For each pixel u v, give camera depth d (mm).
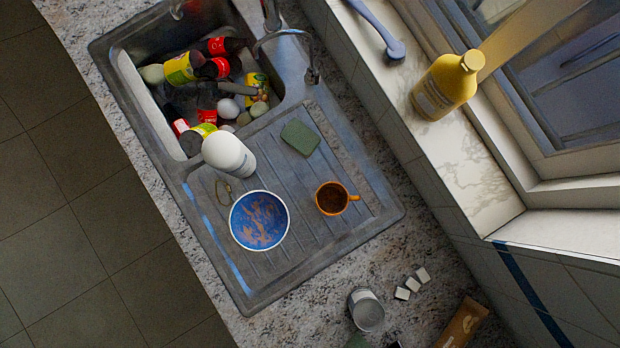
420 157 753
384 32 691
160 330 1736
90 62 923
